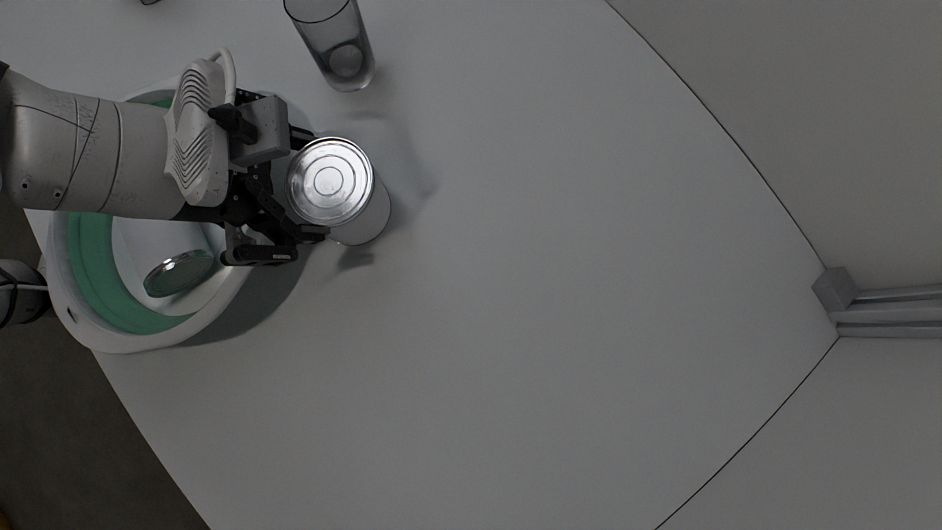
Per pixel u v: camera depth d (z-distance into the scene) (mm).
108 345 403
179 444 487
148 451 1228
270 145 263
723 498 437
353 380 494
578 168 512
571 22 528
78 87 525
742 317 499
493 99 519
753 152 499
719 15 402
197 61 241
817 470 360
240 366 495
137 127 237
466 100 519
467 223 507
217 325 498
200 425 489
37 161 188
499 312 500
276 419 490
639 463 486
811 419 426
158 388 492
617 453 487
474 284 502
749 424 488
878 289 436
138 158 238
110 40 531
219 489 483
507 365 495
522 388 493
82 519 1205
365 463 487
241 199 330
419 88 520
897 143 313
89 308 419
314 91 520
